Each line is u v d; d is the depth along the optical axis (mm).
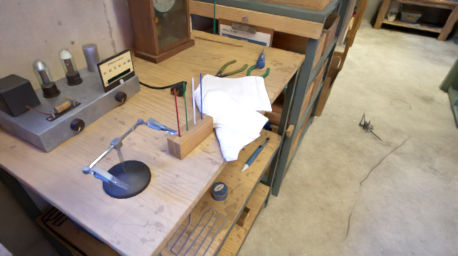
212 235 736
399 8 3845
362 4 2290
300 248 1214
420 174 1601
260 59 771
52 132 473
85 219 375
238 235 1101
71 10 668
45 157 469
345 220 1336
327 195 1458
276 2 927
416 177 1580
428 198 1459
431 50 3264
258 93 656
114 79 572
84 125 516
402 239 1262
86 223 370
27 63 618
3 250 288
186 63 791
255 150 995
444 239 1267
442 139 1876
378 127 1965
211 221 770
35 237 798
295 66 798
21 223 740
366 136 1877
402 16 3840
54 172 442
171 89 637
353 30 2438
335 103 2211
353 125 1975
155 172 450
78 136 517
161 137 522
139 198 407
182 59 813
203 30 1254
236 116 554
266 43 958
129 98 630
